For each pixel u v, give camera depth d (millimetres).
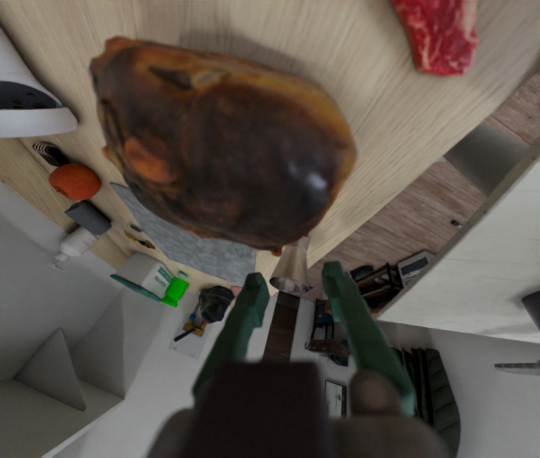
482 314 227
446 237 1195
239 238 106
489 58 72
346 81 100
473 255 148
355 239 1506
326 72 99
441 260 167
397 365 57
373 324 78
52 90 158
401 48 81
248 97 56
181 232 323
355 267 1845
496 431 700
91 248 485
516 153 244
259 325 116
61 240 400
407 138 113
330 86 104
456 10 61
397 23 74
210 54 84
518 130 634
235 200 80
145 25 100
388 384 51
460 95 87
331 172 62
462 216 1029
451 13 62
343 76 98
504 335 263
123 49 54
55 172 217
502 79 76
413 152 118
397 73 89
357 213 177
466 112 91
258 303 119
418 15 65
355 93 103
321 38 87
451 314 252
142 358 607
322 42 89
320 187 65
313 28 85
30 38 121
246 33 94
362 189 155
